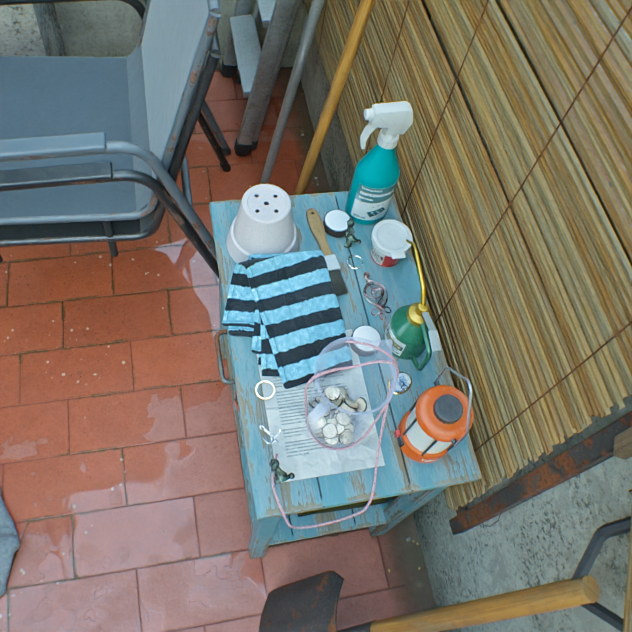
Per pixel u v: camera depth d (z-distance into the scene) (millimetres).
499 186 901
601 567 810
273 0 1648
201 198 1935
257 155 2042
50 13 1778
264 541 1240
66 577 1393
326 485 944
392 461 974
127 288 1758
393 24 1220
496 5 848
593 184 738
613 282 682
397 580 1478
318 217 1164
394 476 963
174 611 1389
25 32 1599
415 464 976
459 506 1205
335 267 1113
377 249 1097
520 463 930
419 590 1472
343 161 1814
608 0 626
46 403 1576
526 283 857
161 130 1227
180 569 1432
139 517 1475
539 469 894
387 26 1260
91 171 1127
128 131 1410
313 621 1198
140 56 1474
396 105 962
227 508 1510
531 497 957
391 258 1110
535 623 996
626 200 650
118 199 1316
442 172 1079
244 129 1916
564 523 888
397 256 1083
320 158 2067
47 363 1626
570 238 751
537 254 823
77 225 1352
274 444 964
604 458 760
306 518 1356
